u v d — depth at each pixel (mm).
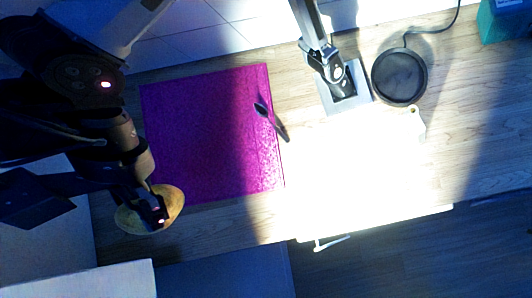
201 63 713
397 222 1588
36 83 253
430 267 1575
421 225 1588
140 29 268
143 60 671
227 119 701
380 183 697
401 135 704
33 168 606
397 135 704
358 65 703
